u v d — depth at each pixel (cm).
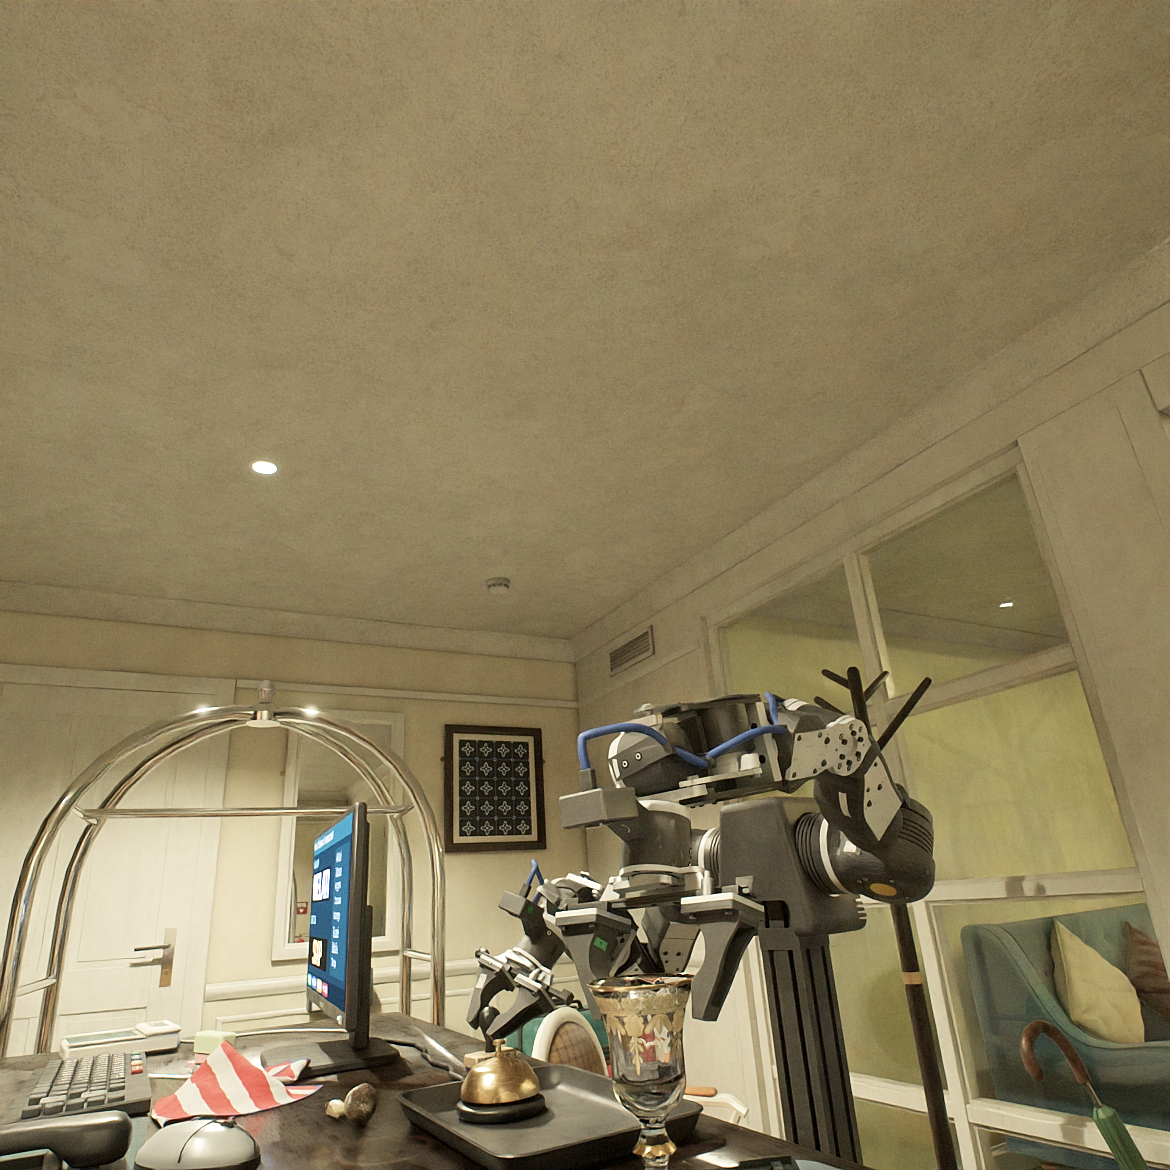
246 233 150.4
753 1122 254.3
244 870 301.7
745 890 53.6
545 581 327.0
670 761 63.0
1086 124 139.3
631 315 179.6
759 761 70.2
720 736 67.3
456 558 299.4
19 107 123.3
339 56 120.0
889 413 224.7
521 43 120.1
